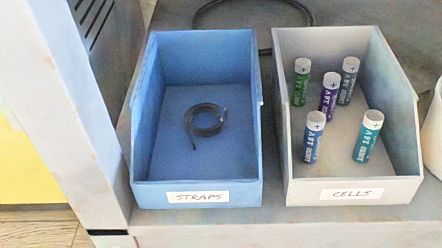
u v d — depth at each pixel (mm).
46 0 213
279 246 398
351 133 435
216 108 454
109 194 318
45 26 211
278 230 364
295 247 400
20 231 603
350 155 411
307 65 426
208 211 369
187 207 370
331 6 672
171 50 469
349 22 629
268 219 360
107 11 622
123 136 448
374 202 365
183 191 350
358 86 498
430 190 379
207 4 673
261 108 477
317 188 348
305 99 468
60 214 624
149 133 408
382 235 382
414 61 542
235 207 371
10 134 422
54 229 604
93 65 556
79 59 256
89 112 271
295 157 411
